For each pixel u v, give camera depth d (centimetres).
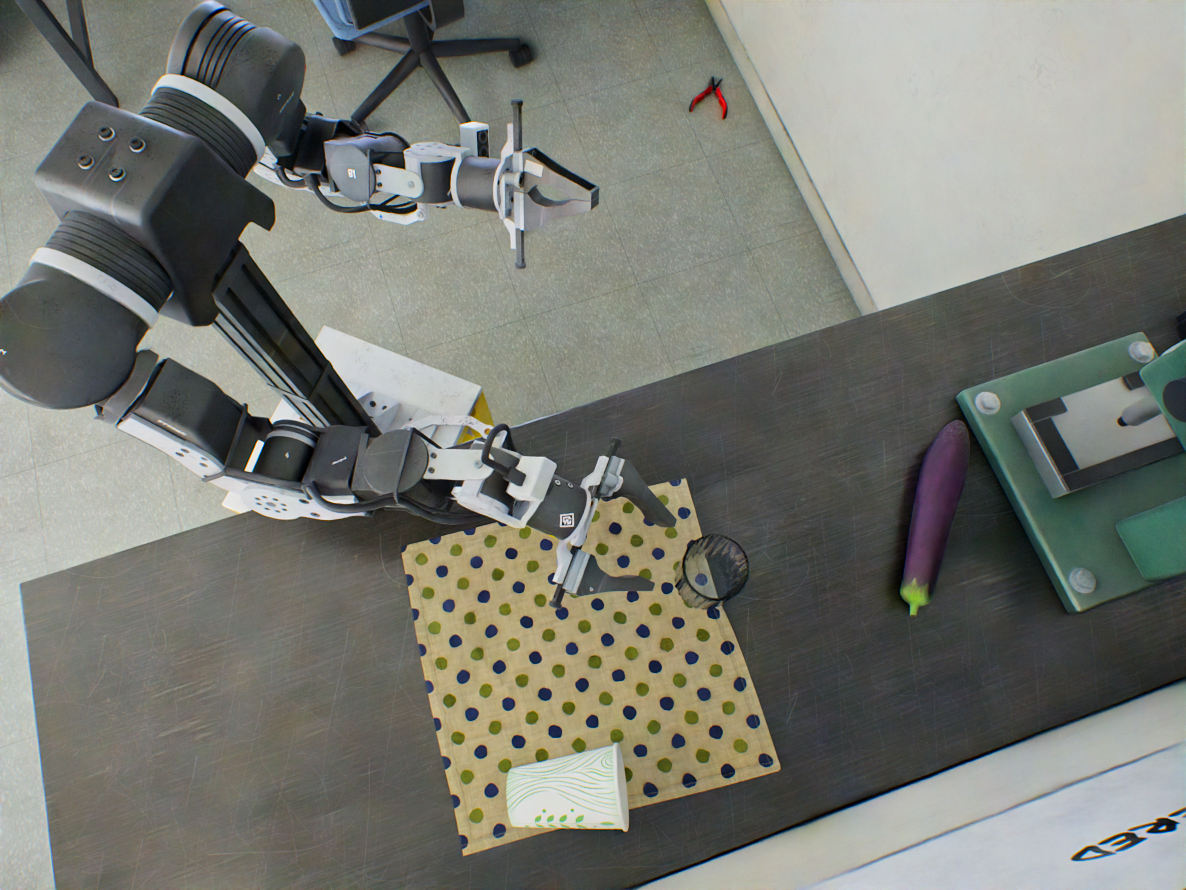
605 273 202.6
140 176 65.2
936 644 86.1
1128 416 84.3
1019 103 127.8
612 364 194.7
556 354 195.6
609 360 195.0
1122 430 88.3
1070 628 86.5
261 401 192.3
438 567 89.0
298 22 228.9
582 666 85.5
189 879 79.5
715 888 69.3
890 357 96.7
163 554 89.8
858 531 90.0
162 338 197.8
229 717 84.3
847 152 182.4
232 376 194.4
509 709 84.2
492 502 72.6
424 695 84.8
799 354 96.9
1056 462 86.6
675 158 213.4
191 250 70.9
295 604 87.9
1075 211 123.7
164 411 69.6
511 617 87.2
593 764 76.5
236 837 80.6
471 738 83.3
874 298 191.2
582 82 221.5
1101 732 75.8
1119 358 94.0
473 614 87.3
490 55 224.7
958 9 134.4
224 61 72.0
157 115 69.8
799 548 89.4
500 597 87.9
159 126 66.9
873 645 86.1
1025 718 83.6
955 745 82.9
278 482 73.6
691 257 203.9
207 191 70.0
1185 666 85.2
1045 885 42.2
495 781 82.0
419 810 81.3
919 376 95.9
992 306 98.7
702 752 82.7
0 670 173.1
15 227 208.2
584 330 197.6
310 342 102.0
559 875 79.3
